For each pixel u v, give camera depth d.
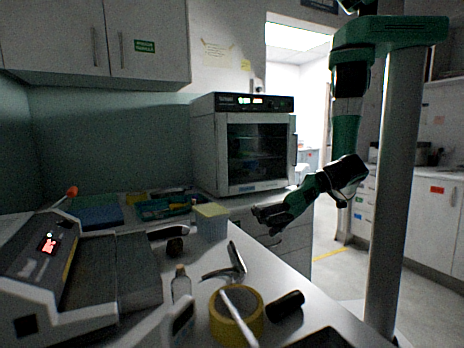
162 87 1.308
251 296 0.456
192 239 0.784
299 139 4.819
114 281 0.496
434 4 2.136
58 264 0.454
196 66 1.512
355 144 0.894
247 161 1.601
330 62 0.837
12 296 0.335
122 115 1.358
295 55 4.003
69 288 0.476
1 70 0.922
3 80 0.915
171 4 1.093
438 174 1.751
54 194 1.268
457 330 1.433
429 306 1.628
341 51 0.799
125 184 1.421
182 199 1.230
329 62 0.841
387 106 0.873
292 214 0.593
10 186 0.873
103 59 1.006
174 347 0.383
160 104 1.442
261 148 1.631
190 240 0.778
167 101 1.458
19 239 0.474
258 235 1.190
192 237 0.799
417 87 0.815
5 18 0.853
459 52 2.011
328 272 2.033
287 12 1.754
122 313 0.459
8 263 0.387
